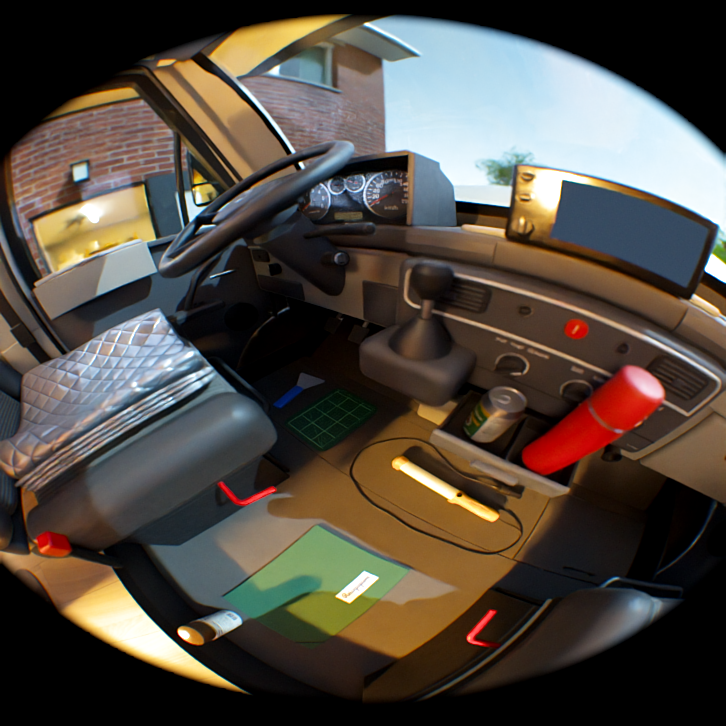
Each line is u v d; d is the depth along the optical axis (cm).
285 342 90.4
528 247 23.6
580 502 37.0
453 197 35.7
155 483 16.6
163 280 54.0
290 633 13.2
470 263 30.4
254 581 25.3
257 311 84.7
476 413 31.3
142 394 21.1
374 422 66.9
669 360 14.1
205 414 22.9
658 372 15.8
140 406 21.1
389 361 34.5
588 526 30.0
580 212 14.8
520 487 45.4
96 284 35.4
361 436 62.8
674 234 8.2
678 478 16.8
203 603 16.5
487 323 30.5
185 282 60.0
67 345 37.2
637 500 29.6
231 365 91.5
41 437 10.9
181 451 19.3
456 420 38.4
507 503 42.2
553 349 25.8
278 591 23.9
